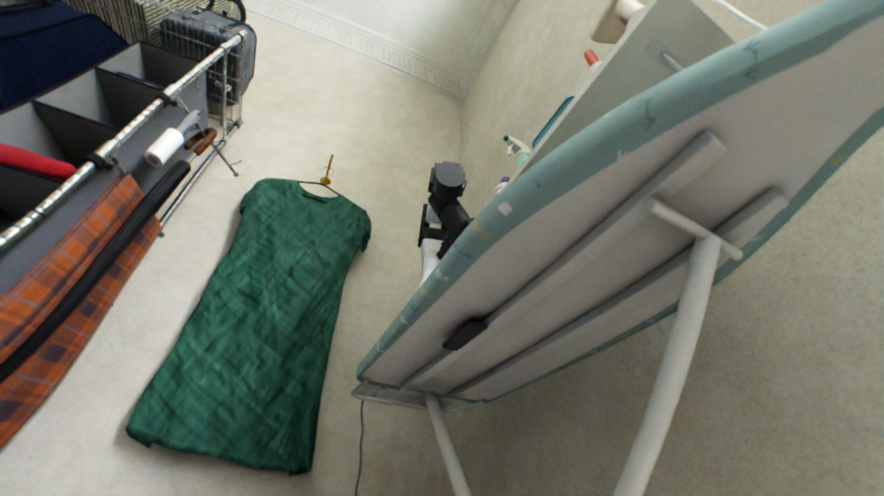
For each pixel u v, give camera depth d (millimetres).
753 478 321
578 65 1026
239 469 794
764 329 367
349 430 979
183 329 848
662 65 536
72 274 611
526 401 769
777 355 344
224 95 1161
